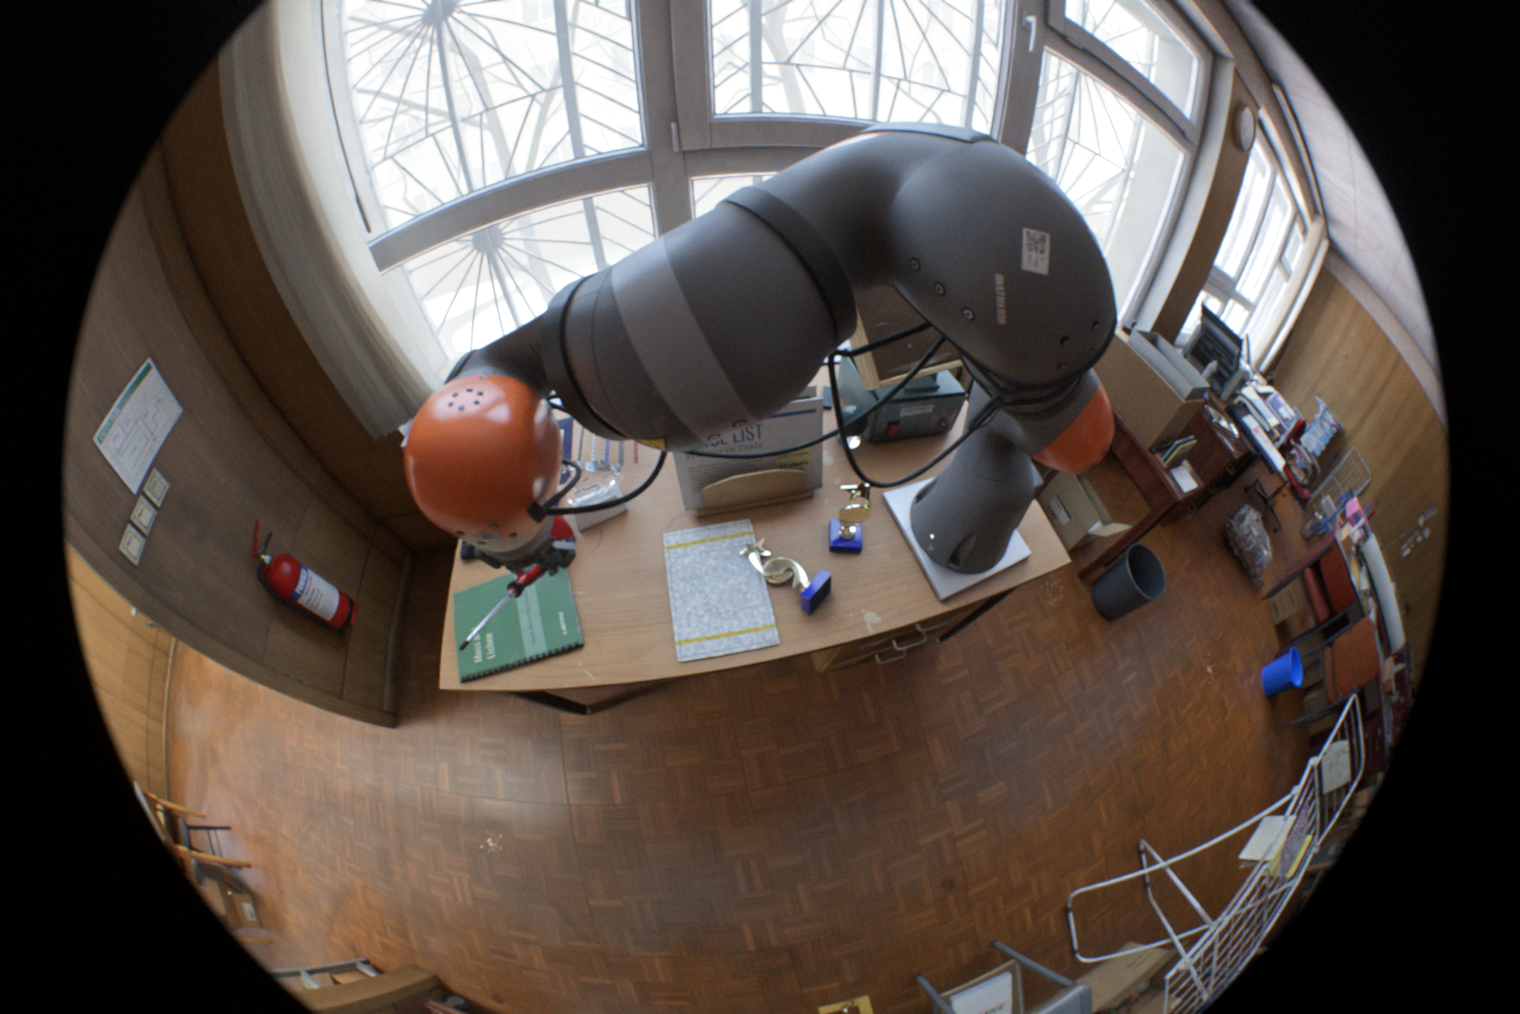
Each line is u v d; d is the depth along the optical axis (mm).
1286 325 1212
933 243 167
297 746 746
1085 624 1284
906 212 174
